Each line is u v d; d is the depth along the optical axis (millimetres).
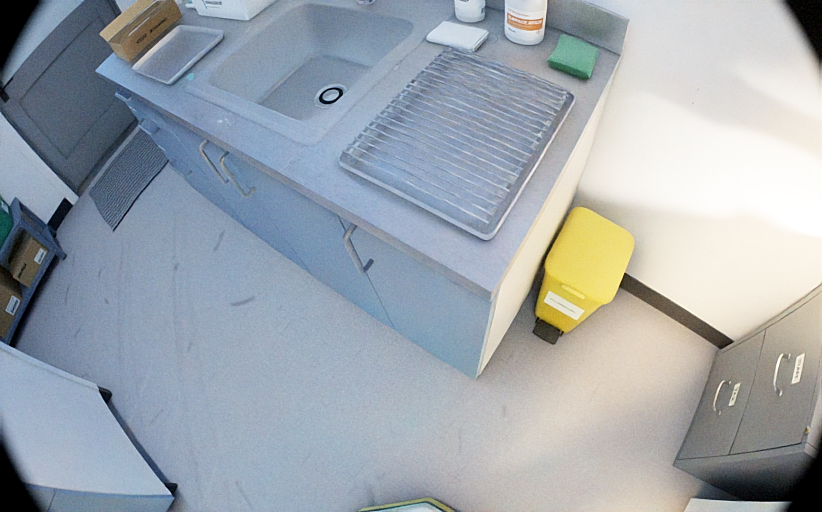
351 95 685
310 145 643
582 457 1156
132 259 1707
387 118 611
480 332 766
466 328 801
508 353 1349
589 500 1084
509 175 546
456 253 532
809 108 435
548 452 1183
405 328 1181
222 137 687
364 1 831
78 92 1721
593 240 1039
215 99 741
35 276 1626
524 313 1404
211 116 722
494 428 1244
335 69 990
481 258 525
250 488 1211
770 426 636
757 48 453
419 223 557
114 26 938
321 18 913
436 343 1095
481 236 528
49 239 1731
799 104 452
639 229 1103
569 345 1333
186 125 759
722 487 948
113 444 1071
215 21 935
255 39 854
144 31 928
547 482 1137
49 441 724
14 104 1291
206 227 1725
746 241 816
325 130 651
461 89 626
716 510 738
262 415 1333
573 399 1250
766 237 750
